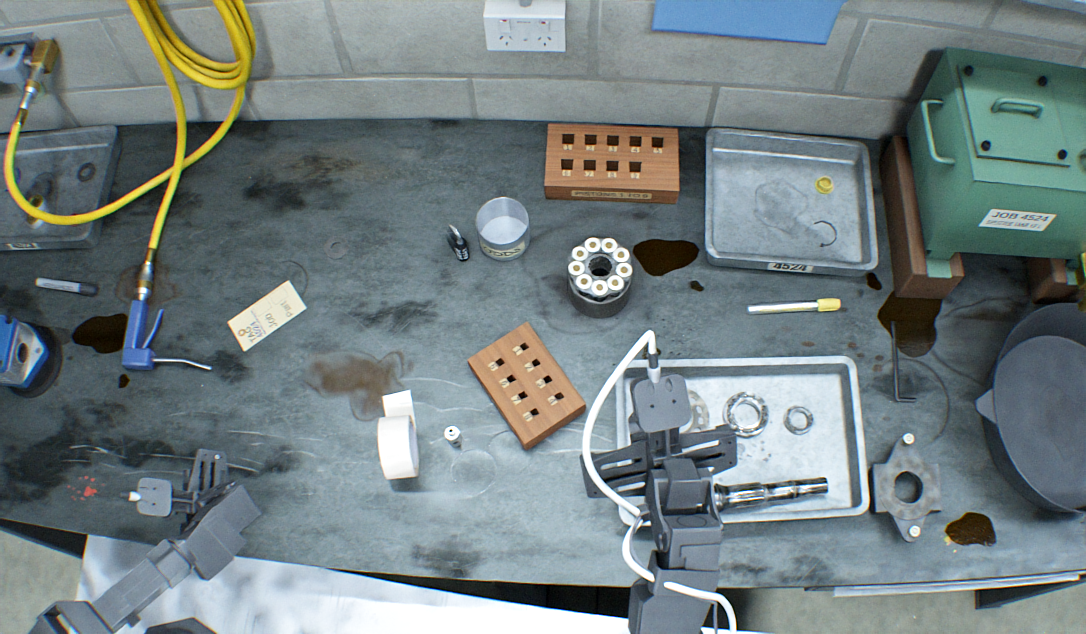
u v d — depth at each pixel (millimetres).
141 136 1540
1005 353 1349
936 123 1224
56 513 1267
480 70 1432
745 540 1256
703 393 1339
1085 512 1163
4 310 1406
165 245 1450
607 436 1319
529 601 1745
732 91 1449
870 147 1509
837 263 1367
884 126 1502
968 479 1280
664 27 1143
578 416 1331
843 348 1367
